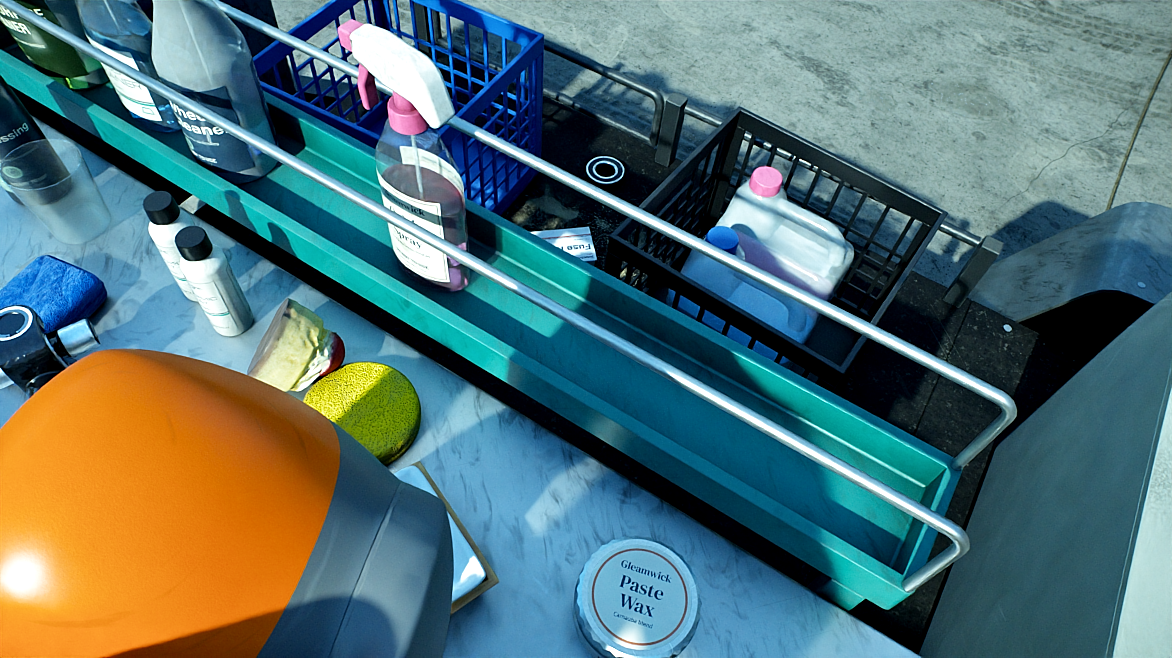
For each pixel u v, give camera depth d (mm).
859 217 2131
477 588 582
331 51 2404
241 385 263
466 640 597
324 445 271
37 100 855
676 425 670
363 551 262
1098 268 1205
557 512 658
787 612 622
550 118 1505
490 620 606
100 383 234
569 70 2414
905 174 2238
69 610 210
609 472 681
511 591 619
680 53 2493
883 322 1273
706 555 644
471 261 580
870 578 573
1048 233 2142
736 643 606
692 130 2291
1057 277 1283
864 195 1088
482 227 751
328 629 250
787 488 643
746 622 616
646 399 683
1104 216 1298
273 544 241
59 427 222
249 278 777
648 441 617
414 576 264
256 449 248
